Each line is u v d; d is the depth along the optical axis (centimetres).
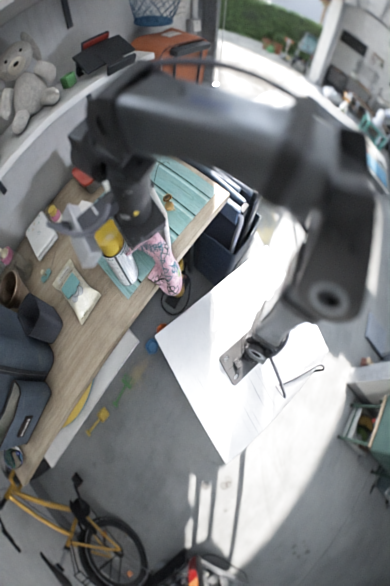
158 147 13.9
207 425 45.1
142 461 111.4
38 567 38.7
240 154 10.7
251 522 98.8
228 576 70.1
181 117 10.8
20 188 50.4
